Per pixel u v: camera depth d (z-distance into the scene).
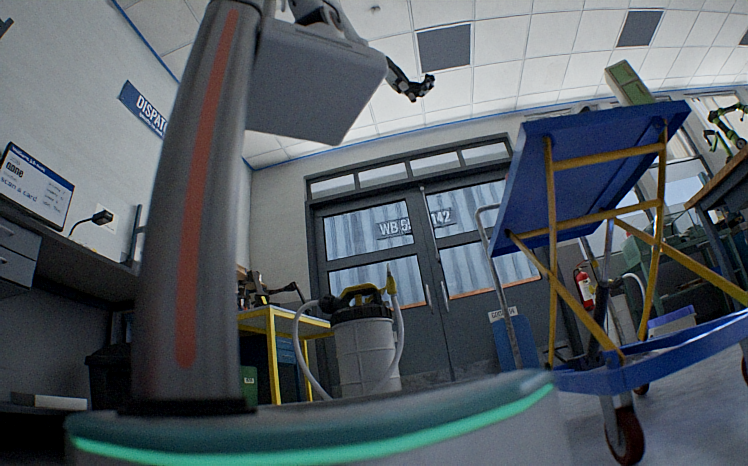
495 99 4.000
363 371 1.313
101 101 1.982
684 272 3.034
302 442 0.171
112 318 1.771
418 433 0.185
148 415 0.253
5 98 1.180
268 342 1.860
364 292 1.542
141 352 0.290
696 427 0.514
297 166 4.451
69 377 1.383
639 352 1.081
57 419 1.209
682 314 1.491
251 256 4.027
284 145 4.214
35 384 1.154
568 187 1.049
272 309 1.957
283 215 4.179
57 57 1.547
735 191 1.333
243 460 0.165
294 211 4.174
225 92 0.475
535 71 3.613
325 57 0.666
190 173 0.394
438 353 3.361
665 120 0.717
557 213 1.230
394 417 0.192
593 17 2.915
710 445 0.403
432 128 4.329
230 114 0.464
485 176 4.071
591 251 1.434
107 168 2.016
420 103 3.921
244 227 4.050
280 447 0.167
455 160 4.226
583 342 3.011
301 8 0.809
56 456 0.915
